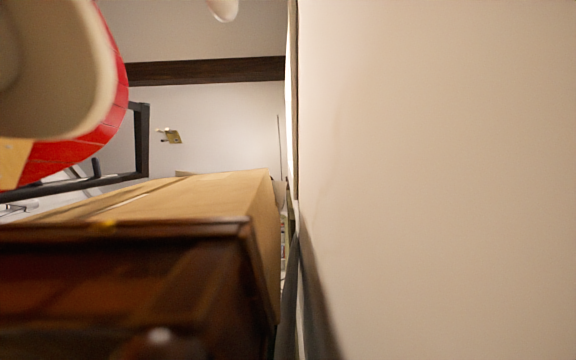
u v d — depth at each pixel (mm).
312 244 373
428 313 67
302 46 351
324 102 204
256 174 570
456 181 53
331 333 238
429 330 67
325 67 191
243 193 365
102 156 2204
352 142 129
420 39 63
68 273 133
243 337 194
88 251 161
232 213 264
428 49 60
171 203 349
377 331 108
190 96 1820
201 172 2344
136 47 1589
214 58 1638
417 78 65
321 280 291
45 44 117
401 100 75
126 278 126
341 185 160
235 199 330
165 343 77
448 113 54
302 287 766
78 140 330
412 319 76
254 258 185
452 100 53
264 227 394
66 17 110
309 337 569
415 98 67
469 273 51
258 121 1968
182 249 158
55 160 310
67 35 115
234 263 145
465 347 53
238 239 163
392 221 86
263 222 394
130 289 116
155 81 1630
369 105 102
